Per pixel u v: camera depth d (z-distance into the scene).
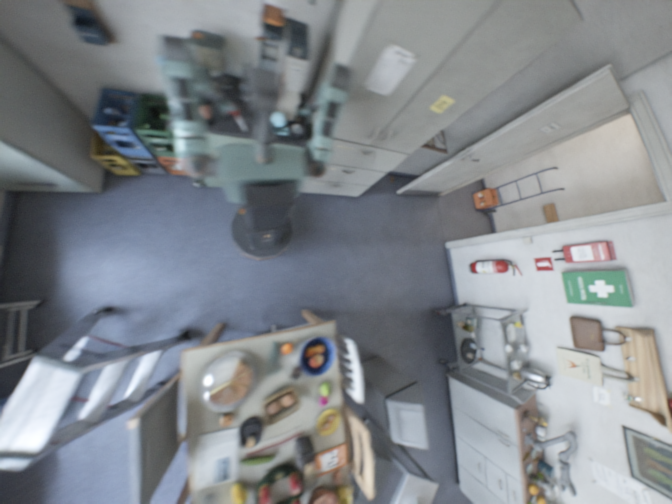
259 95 0.460
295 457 1.032
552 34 0.659
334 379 1.210
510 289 2.144
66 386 0.711
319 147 0.808
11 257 1.127
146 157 1.361
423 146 1.678
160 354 1.202
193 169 0.663
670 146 1.124
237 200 0.859
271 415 1.022
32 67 0.870
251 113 1.143
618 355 1.365
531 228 1.937
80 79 0.988
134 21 0.792
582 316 1.583
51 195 1.278
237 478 0.902
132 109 1.104
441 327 2.617
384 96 0.940
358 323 2.132
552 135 1.593
